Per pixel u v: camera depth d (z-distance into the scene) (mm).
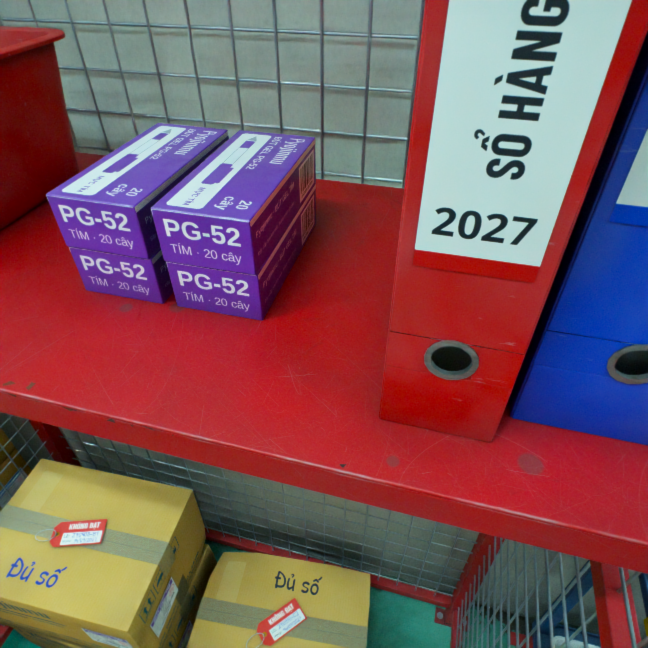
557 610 1086
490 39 162
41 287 415
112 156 404
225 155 404
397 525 1210
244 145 420
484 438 291
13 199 488
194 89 632
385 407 297
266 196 347
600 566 456
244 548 1382
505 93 171
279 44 569
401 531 1224
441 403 281
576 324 249
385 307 391
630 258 220
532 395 288
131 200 344
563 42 157
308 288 411
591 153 176
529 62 163
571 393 279
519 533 270
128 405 316
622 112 193
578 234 225
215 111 644
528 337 235
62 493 1117
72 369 341
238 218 323
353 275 425
